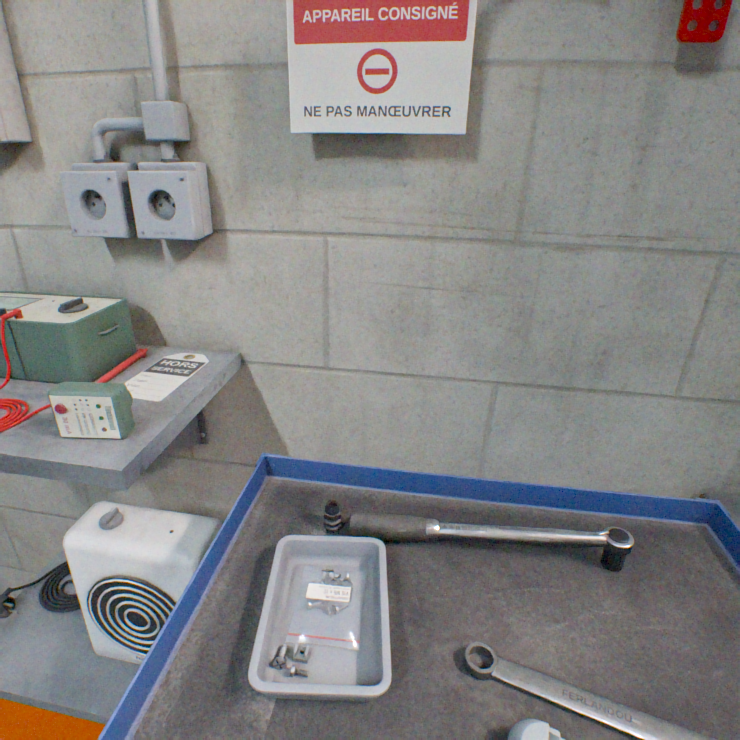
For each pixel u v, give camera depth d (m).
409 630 0.430
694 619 0.437
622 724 0.346
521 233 0.564
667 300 0.566
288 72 0.533
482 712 0.362
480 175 0.545
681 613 0.444
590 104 0.495
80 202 0.586
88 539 0.647
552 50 0.481
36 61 0.573
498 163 0.536
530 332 0.614
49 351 0.569
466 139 0.531
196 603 0.452
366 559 0.500
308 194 0.588
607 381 0.623
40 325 0.555
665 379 0.608
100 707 0.659
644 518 0.570
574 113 0.502
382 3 0.454
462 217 0.568
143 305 0.696
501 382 0.650
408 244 0.593
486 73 0.500
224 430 0.769
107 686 0.687
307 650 0.396
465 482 0.594
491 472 0.715
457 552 0.519
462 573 0.492
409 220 0.581
